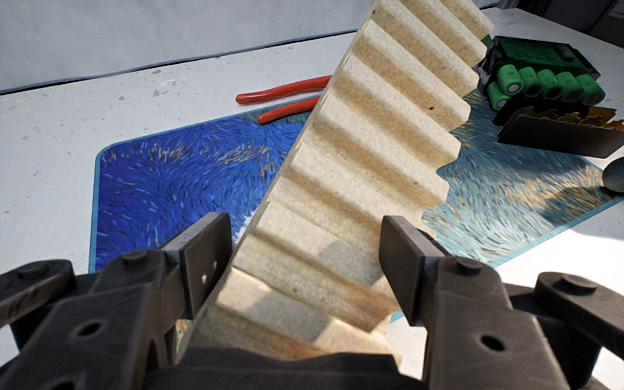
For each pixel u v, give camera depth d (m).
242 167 0.252
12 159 0.257
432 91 0.135
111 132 0.284
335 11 0.420
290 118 0.300
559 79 0.292
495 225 0.215
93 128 0.288
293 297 0.095
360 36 0.125
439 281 0.053
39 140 0.275
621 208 0.229
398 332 0.167
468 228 0.213
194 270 0.073
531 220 0.218
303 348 0.097
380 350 0.096
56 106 0.312
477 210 0.224
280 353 0.094
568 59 0.296
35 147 0.268
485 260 0.196
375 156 0.114
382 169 0.119
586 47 0.427
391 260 0.089
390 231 0.091
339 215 0.114
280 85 0.346
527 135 0.263
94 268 0.189
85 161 0.257
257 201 0.227
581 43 0.436
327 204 0.111
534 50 0.316
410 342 0.164
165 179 0.241
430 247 0.070
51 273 0.054
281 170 0.113
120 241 0.202
